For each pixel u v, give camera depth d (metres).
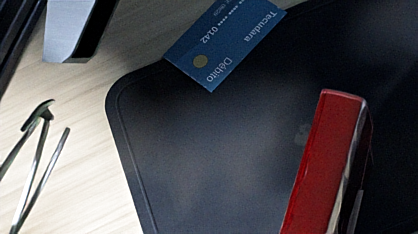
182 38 0.838
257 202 0.757
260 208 0.754
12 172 0.824
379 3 0.811
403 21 0.798
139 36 0.856
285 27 0.821
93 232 0.783
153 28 0.856
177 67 0.826
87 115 0.832
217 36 0.831
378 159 0.750
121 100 0.826
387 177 0.742
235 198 0.763
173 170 0.786
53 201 0.803
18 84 0.863
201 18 0.842
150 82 0.827
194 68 0.822
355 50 0.796
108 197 0.793
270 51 0.814
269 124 0.784
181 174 0.782
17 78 0.866
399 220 0.724
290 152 0.769
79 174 0.809
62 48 0.498
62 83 0.853
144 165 0.793
